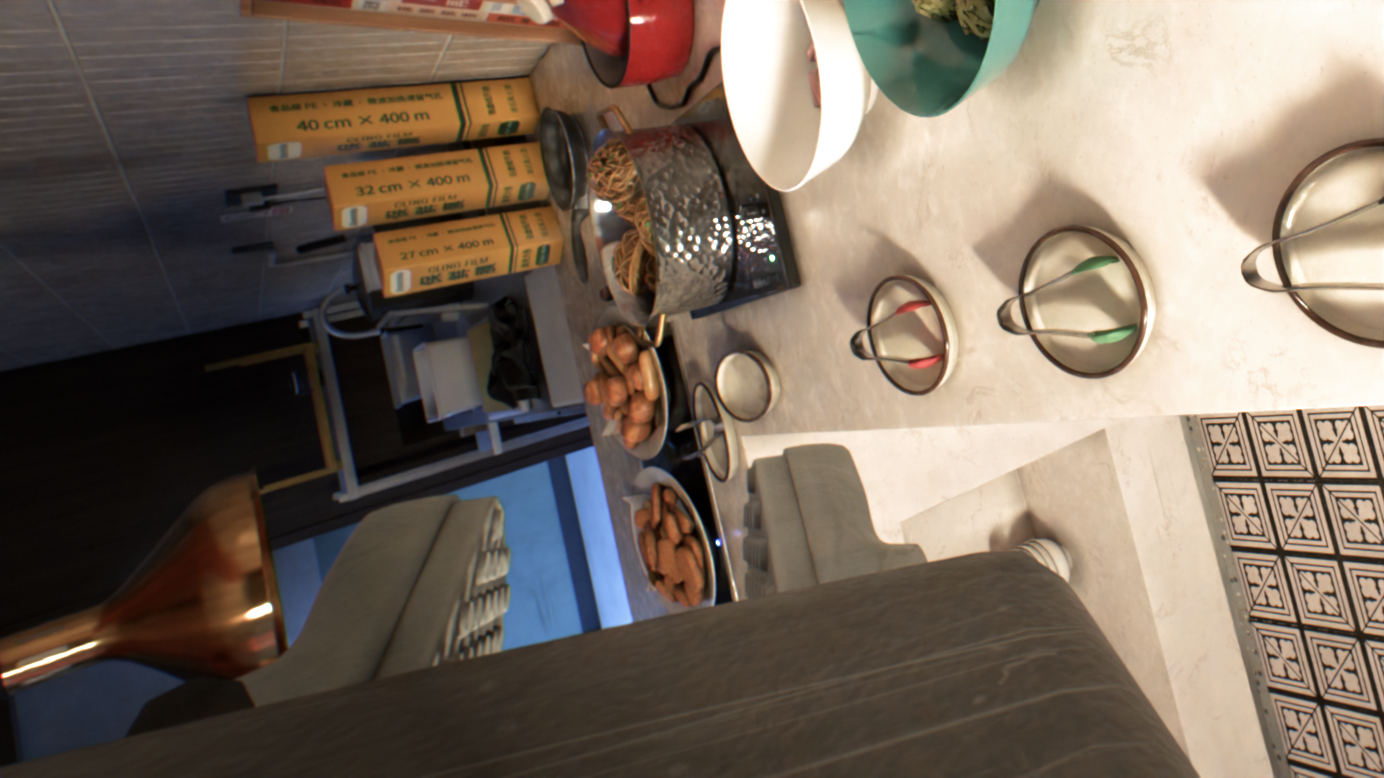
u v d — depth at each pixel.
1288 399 0.685
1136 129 0.756
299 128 1.776
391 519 0.092
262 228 2.799
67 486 4.156
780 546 0.092
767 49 1.080
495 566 0.095
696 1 1.348
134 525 4.248
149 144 1.885
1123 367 0.779
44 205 2.094
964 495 2.067
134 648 1.243
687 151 1.303
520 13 1.547
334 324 4.793
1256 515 2.002
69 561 4.119
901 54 0.856
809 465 0.107
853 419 1.182
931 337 1.008
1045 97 0.830
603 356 1.777
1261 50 0.658
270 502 4.519
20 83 1.490
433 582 0.084
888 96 0.825
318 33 1.572
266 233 2.881
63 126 1.696
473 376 3.343
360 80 1.829
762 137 1.069
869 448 1.592
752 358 1.336
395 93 1.888
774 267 1.231
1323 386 0.661
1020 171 0.870
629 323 1.698
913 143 0.993
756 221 1.251
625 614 5.837
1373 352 0.628
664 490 1.736
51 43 1.388
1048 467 2.077
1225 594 2.031
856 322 1.140
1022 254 0.886
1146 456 1.974
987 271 0.930
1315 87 0.631
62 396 4.199
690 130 1.344
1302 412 1.876
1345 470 1.821
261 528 1.274
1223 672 1.981
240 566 1.248
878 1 0.865
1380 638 1.820
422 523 0.091
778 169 1.042
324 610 0.080
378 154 2.354
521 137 2.215
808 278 1.216
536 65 2.010
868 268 1.100
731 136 1.270
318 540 5.556
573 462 6.255
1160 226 0.752
